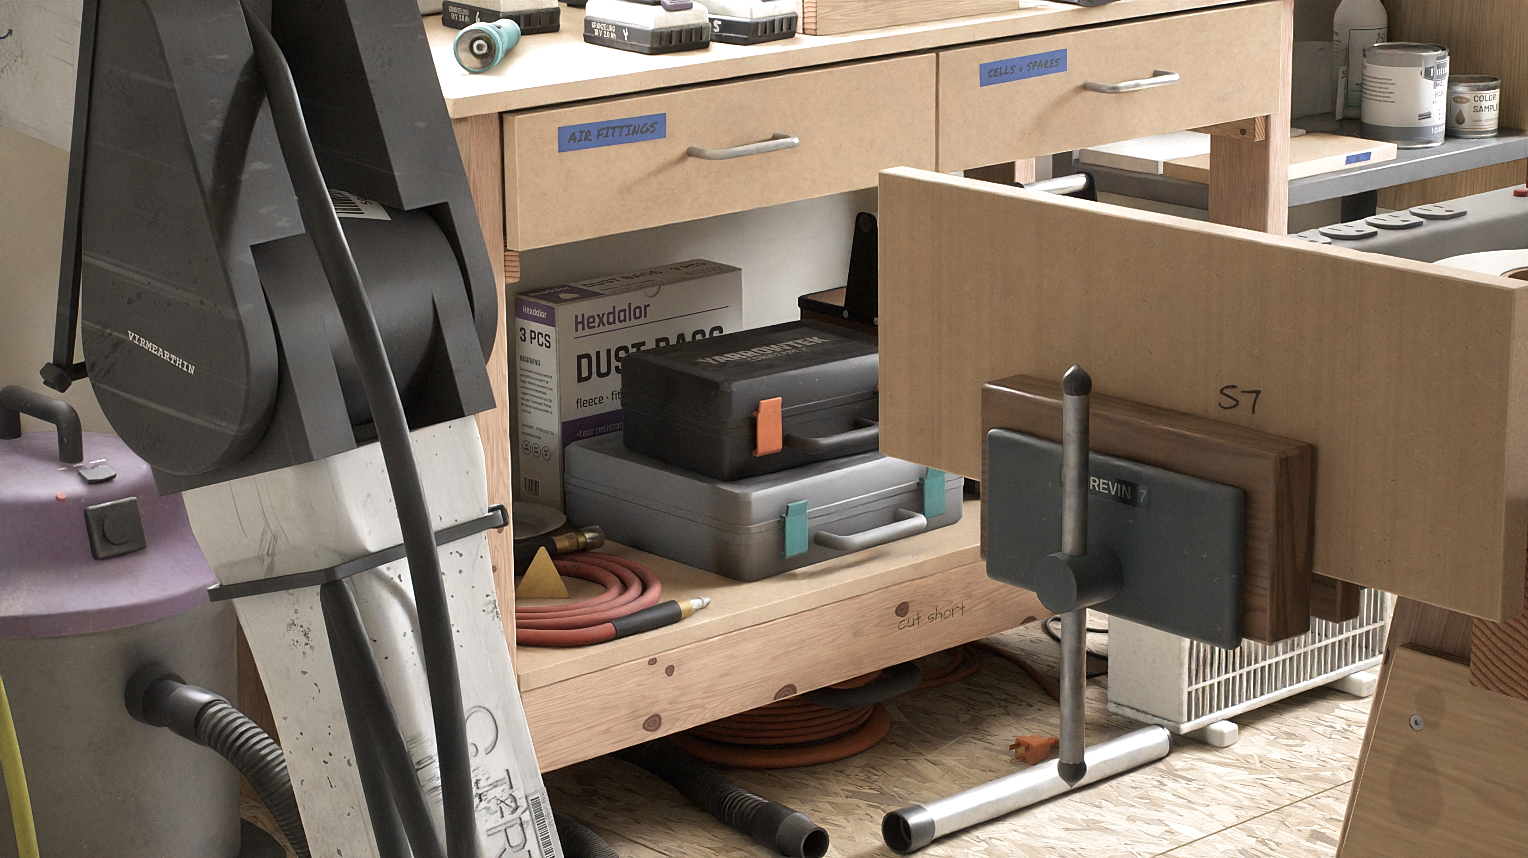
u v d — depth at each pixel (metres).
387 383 0.818
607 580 3.507
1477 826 1.745
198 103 0.837
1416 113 4.410
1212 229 1.692
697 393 3.566
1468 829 1.749
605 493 3.674
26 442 3.144
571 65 3.237
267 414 0.847
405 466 0.816
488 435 3.185
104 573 3.029
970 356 1.829
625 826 3.519
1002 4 3.558
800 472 3.602
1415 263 1.609
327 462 0.853
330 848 0.887
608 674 3.341
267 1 0.895
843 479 3.601
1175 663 3.685
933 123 3.476
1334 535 1.660
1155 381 1.731
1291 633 1.670
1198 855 3.426
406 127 0.887
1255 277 1.669
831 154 3.389
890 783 3.631
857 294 3.863
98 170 0.856
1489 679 1.678
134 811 3.071
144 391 0.862
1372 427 1.631
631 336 3.802
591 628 3.345
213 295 0.838
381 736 0.816
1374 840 1.798
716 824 3.522
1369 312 1.619
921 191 1.834
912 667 3.694
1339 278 1.629
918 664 4.009
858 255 3.850
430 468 0.878
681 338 3.852
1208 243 1.687
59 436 3.072
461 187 0.898
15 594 2.998
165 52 0.832
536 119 3.132
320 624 0.868
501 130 3.137
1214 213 3.943
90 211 0.861
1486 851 1.743
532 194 3.145
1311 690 3.905
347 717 0.844
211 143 0.838
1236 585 1.659
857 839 3.477
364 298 0.823
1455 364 1.587
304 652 0.875
